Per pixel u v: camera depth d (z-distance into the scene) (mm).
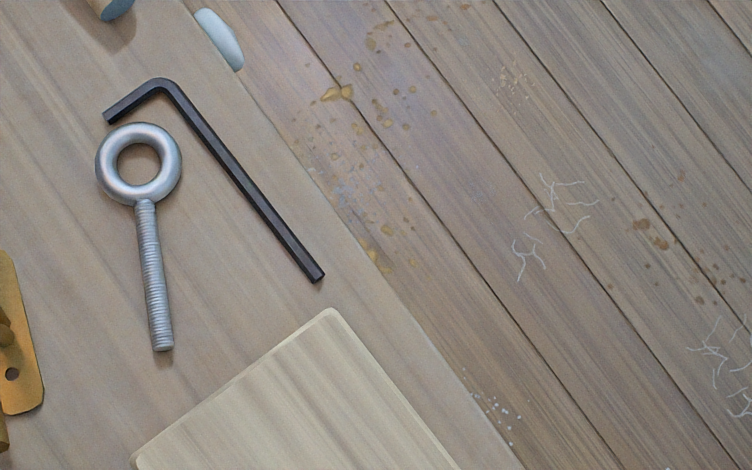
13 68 627
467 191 1550
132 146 621
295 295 609
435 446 573
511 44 1582
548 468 1494
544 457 1496
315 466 571
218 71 628
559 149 1559
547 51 1580
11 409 596
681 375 1514
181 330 606
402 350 605
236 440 572
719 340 1521
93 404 600
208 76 627
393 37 1582
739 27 1588
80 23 632
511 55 1579
